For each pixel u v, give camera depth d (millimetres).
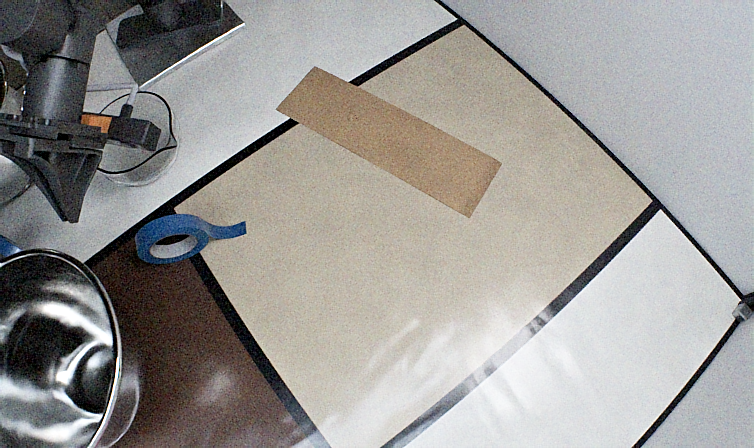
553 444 496
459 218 607
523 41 663
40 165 343
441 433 505
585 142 653
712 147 483
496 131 659
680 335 540
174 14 705
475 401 518
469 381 527
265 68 709
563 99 669
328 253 590
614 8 489
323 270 582
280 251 592
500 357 538
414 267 582
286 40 732
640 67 510
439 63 709
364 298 568
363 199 619
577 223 603
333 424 510
